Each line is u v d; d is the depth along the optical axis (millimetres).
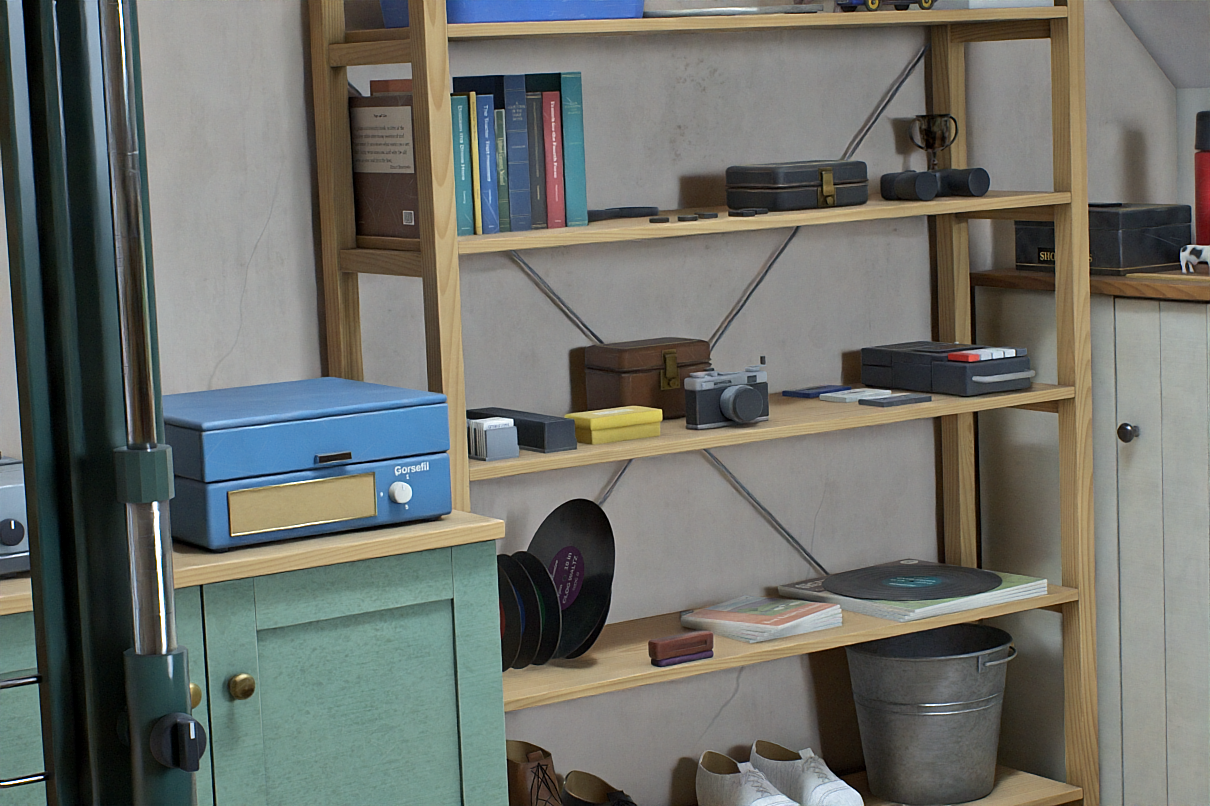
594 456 3853
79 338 1550
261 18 3901
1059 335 4392
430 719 3527
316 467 3434
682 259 4359
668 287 4348
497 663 3569
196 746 1530
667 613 4361
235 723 3358
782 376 4494
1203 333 4243
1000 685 4405
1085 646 4433
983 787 4418
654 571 4379
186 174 3855
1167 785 4420
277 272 3949
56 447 1574
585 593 3973
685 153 4345
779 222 4006
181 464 3400
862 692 4414
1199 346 4253
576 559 4014
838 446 4574
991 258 4734
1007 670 4720
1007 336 4627
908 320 4639
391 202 3853
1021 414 4619
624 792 4382
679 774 4442
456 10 3703
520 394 4205
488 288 4156
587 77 4226
